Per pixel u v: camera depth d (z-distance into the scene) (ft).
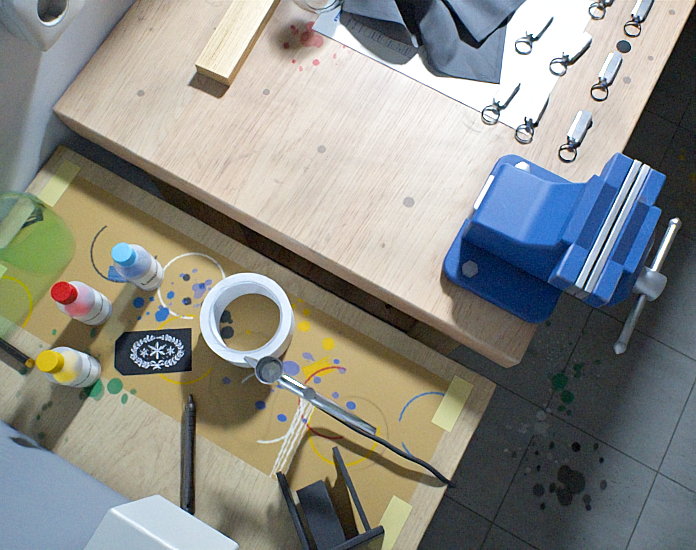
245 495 2.218
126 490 2.220
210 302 2.234
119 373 2.325
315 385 2.319
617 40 2.523
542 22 2.520
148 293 2.405
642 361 5.146
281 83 2.461
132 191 2.514
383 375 2.330
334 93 2.451
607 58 2.487
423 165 2.374
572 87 2.466
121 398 2.300
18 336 2.359
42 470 1.975
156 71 2.471
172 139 2.395
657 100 5.772
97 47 2.507
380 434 2.275
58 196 2.504
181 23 2.529
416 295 2.243
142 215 2.487
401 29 2.457
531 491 4.876
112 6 2.468
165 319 2.379
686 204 5.507
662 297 5.287
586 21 2.541
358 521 2.197
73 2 2.088
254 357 2.184
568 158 2.386
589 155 2.390
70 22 2.122
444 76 2.471
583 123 2.407
